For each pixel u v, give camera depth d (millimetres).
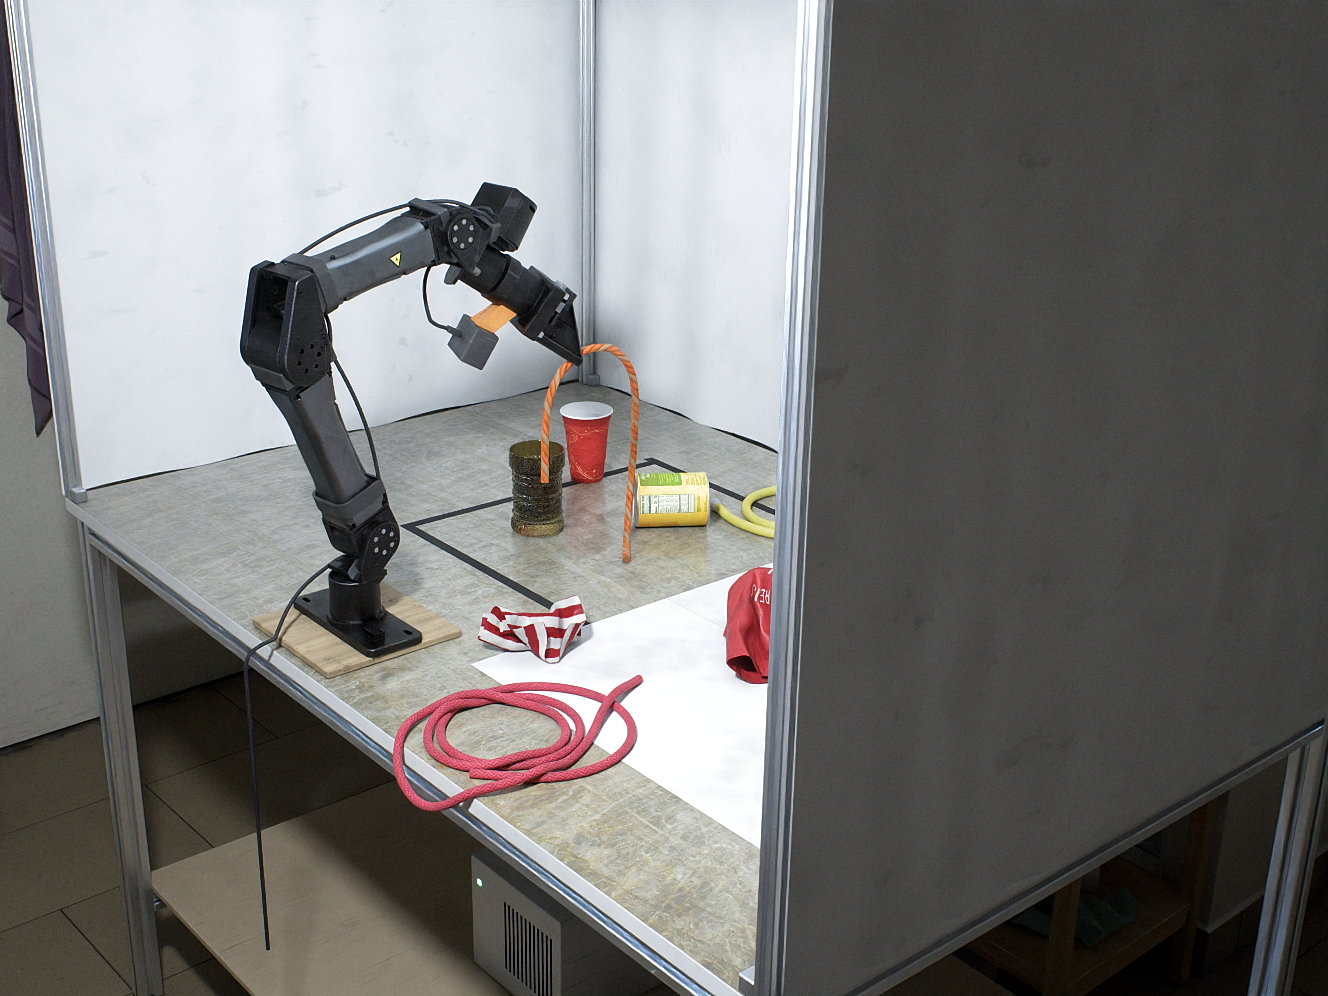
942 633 1367
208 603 2104
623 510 2424
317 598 2072
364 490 1945
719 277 2687
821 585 1240
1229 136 1439
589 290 2942
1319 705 1893
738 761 1760
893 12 1126
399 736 1777
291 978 2452
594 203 2898
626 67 2756
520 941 2373
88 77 2292
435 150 2689
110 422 2458
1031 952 2647
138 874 2650
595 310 2958
